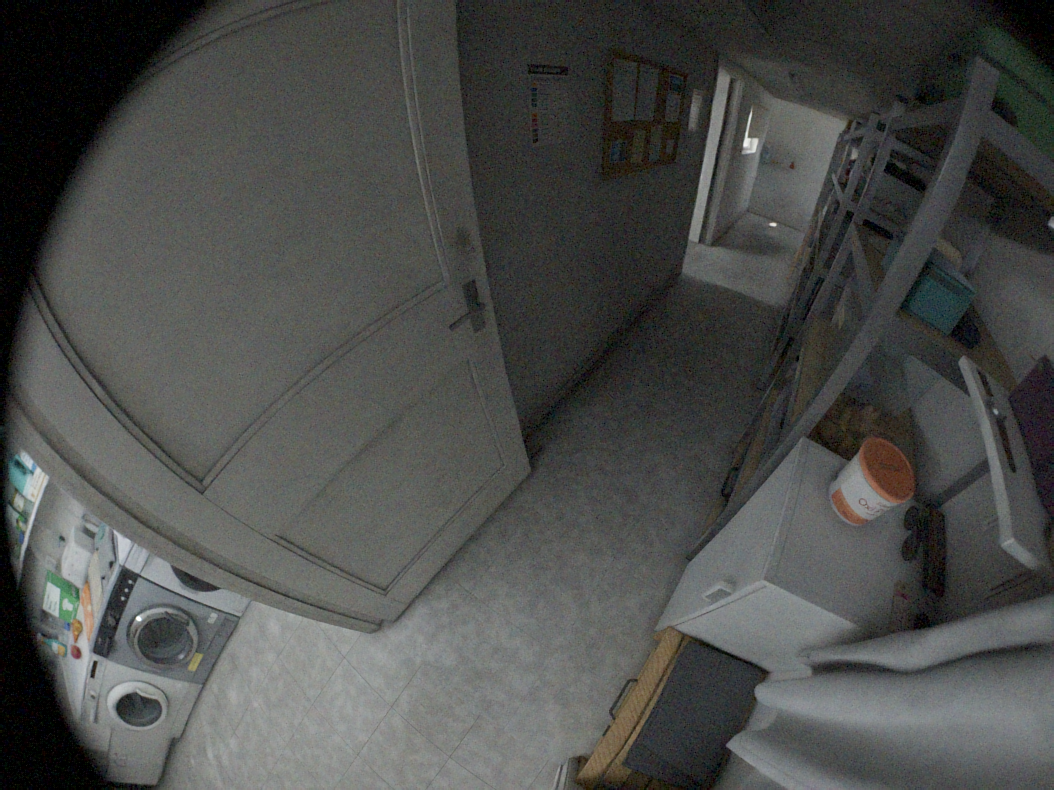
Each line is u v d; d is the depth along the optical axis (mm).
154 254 159
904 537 532
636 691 955
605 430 1896
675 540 1559
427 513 1168
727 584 619
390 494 955
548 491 1673
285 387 518
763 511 706
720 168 2719
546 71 660
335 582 858
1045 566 152
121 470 202
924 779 127
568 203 1173
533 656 1244
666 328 2456
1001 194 360
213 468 411
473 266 780
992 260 476
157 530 314
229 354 376
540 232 1138
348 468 768
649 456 1814
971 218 568
